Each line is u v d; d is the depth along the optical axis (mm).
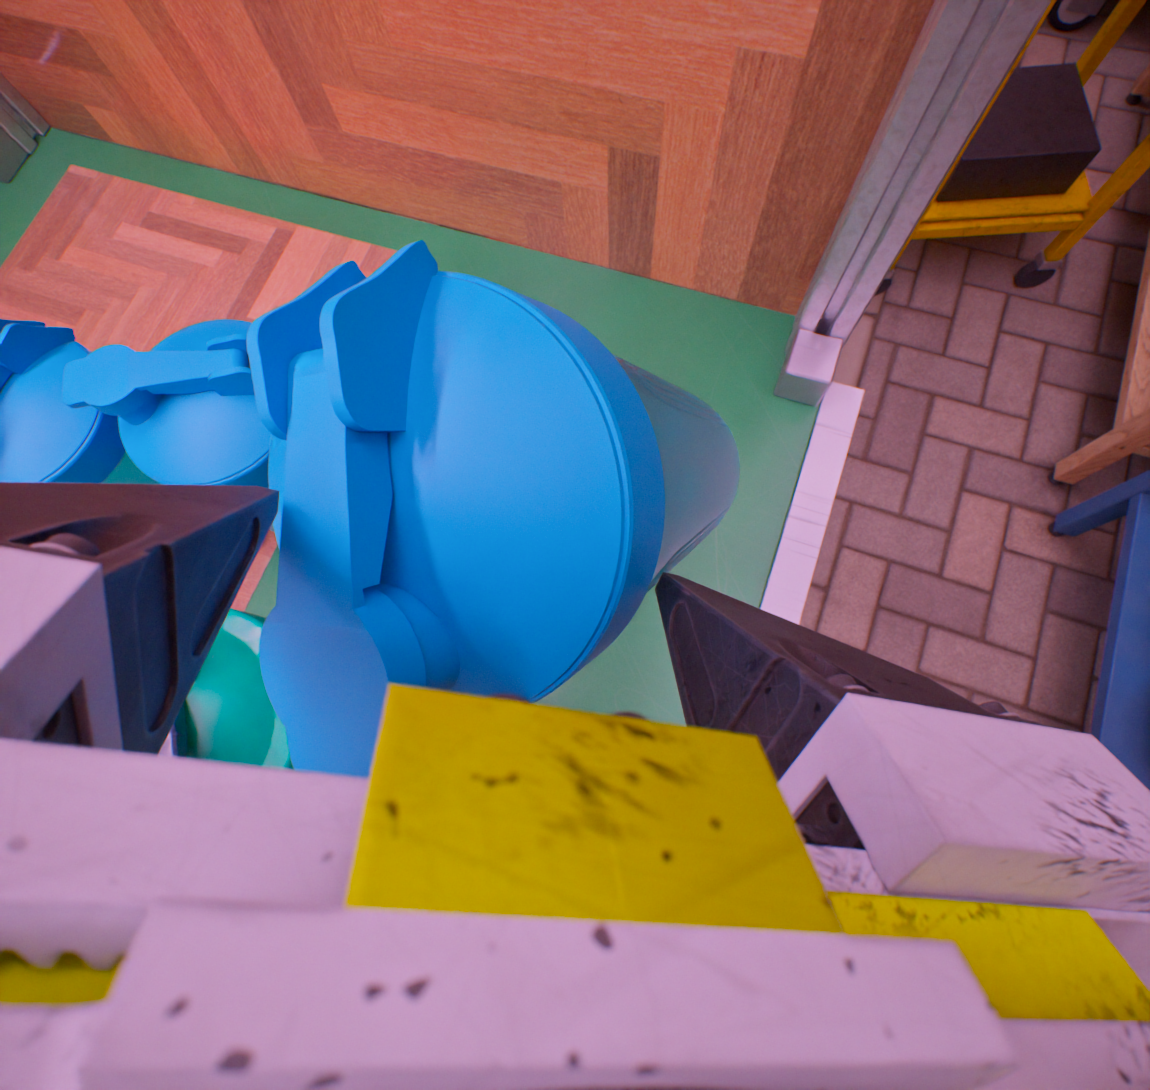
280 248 574
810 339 465
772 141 382
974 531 1289
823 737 79
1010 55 268
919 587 1267
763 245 458
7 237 606
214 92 513
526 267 547
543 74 394
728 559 462
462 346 115
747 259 475
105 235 596
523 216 518
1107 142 1517
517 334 114
